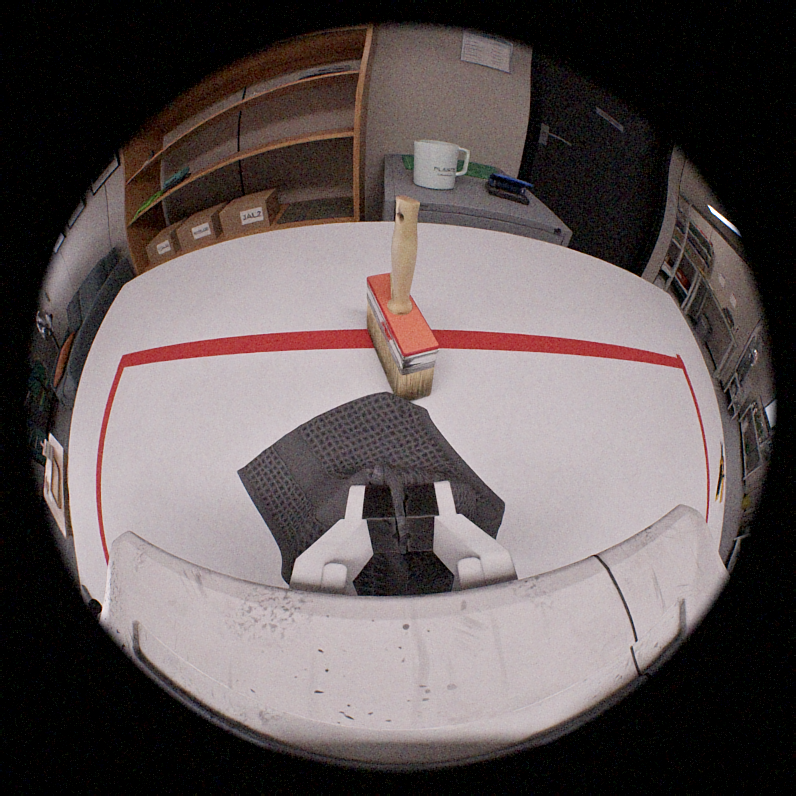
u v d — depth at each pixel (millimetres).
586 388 304
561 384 304
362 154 694
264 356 300
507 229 567
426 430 264
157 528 187
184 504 209
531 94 366
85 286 517
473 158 837
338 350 308
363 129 602
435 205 523
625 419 285
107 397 253
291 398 276
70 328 600
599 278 451
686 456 257
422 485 91
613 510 228
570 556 206
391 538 83
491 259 423
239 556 194
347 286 363
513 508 233
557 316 365
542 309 369
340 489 110
